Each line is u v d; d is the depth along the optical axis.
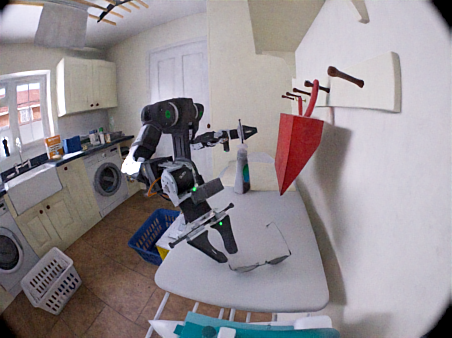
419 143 0.088
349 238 0.241
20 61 0.488
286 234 0.364
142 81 1.780
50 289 0.426
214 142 0.914
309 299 0.190
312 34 0.399
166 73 1.679
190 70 1.607
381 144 0.172
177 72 1.644
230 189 0.607
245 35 0.838
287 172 0.340
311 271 0.248
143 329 0.576
